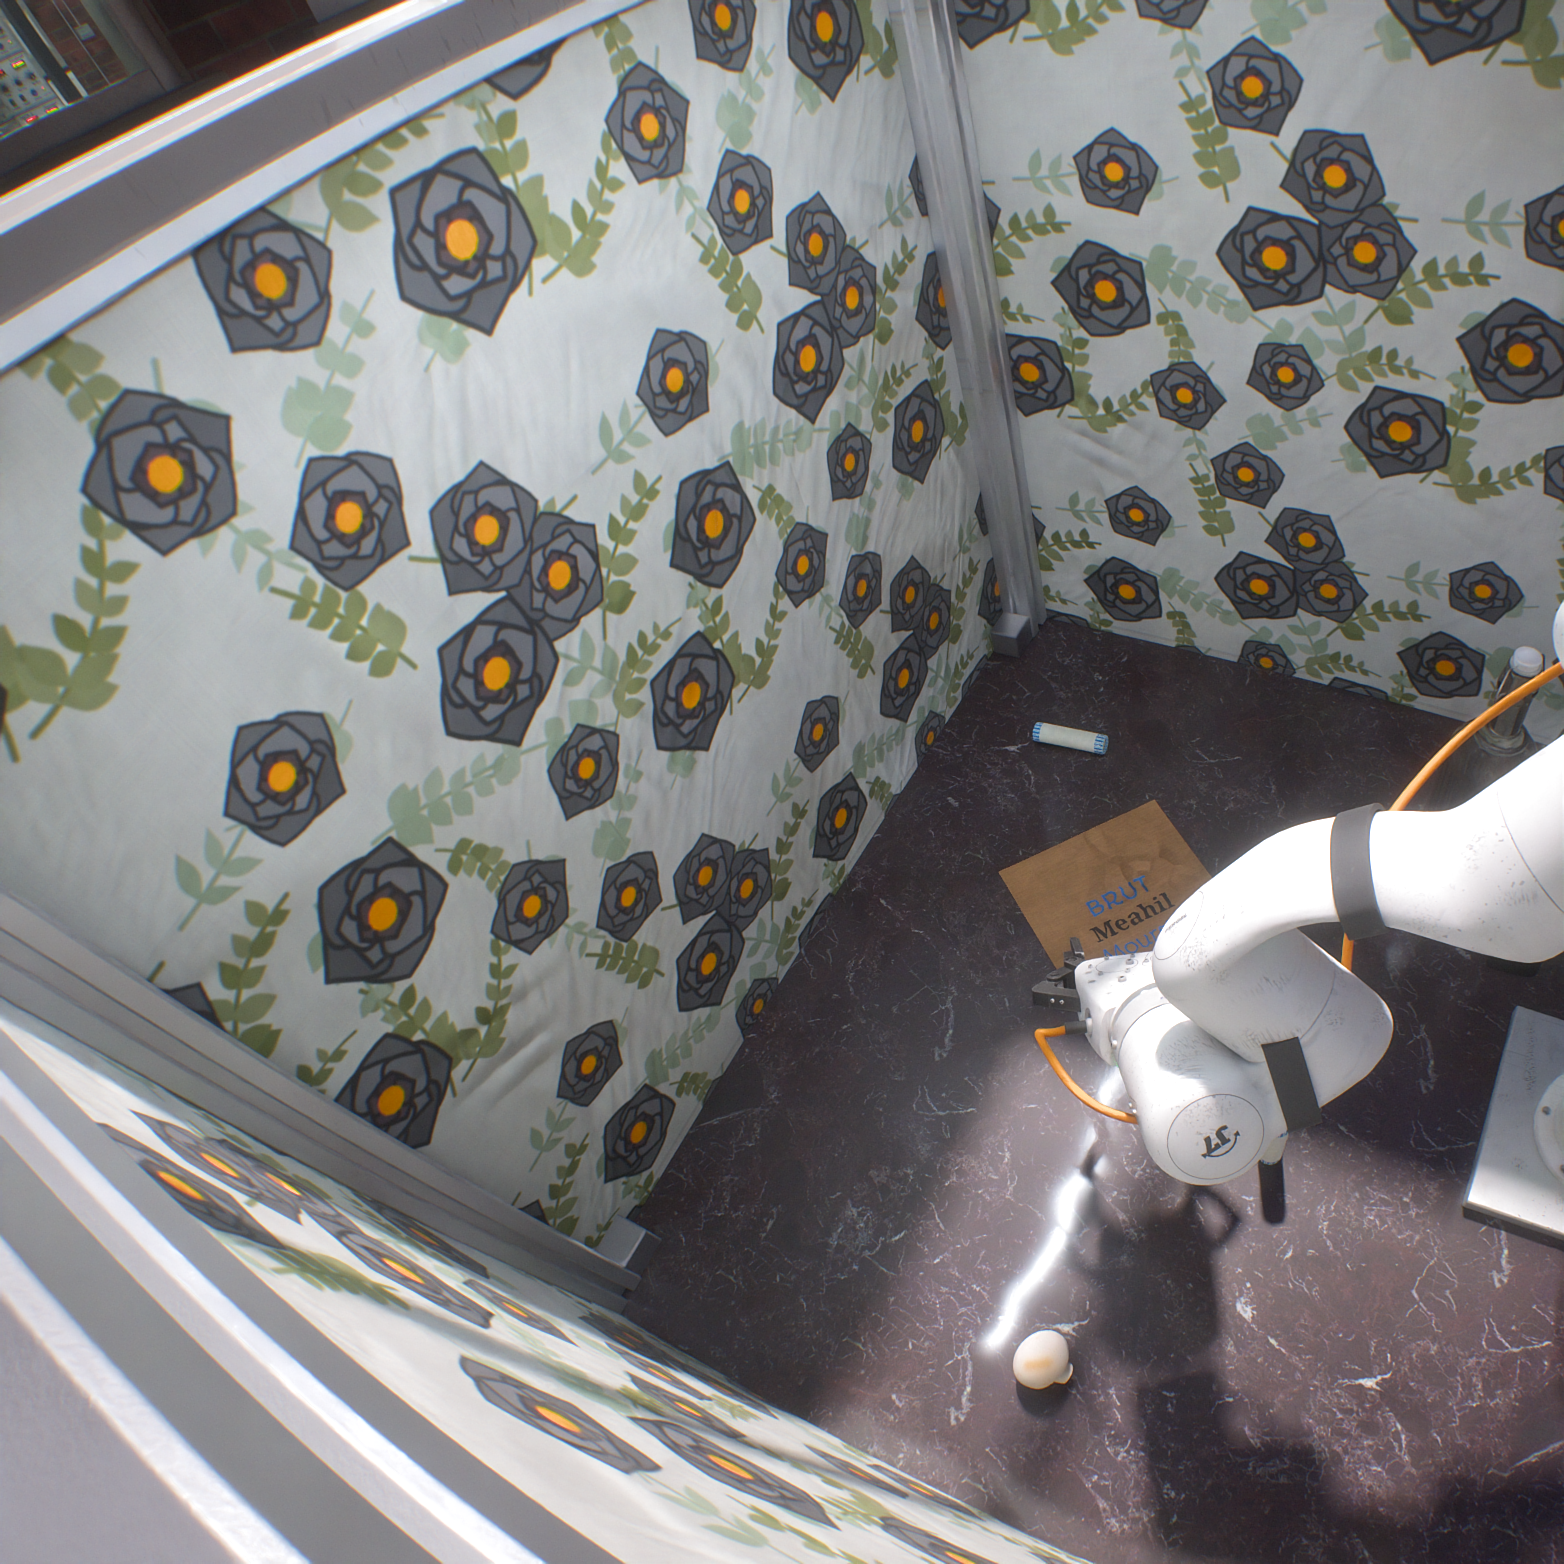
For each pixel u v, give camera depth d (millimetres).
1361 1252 835
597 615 673
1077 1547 738
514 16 262
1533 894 420
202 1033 449
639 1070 876
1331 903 465
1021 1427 795
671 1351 796
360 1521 52
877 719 1071
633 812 773
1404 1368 778
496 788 640
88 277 305
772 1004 1041
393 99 379
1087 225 832
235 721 458
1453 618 1019
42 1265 57
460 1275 502
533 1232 740
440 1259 515
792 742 942
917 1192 916
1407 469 902
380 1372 229
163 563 398
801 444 809
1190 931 526
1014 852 1105
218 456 404
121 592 385
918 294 877
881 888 1101
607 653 694
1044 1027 989
